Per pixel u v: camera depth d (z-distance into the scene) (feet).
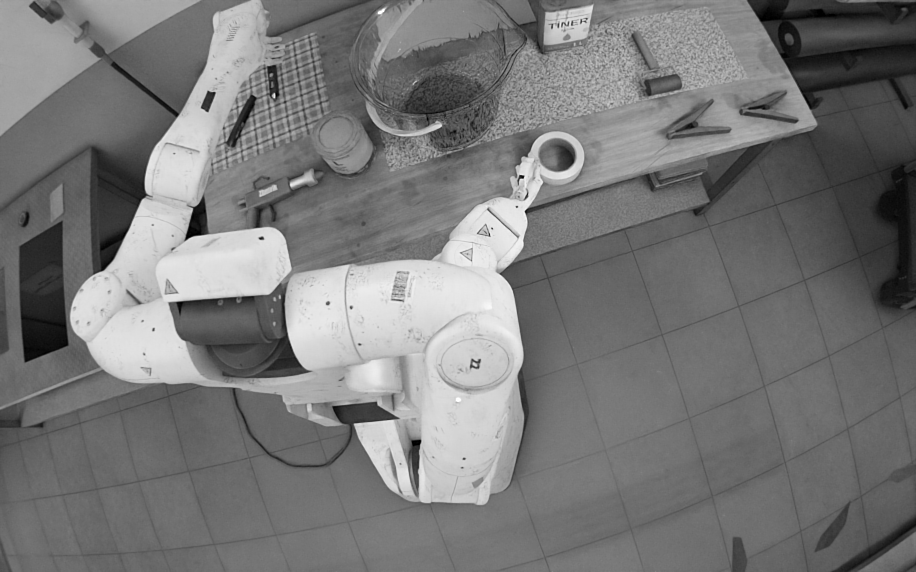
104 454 6.055
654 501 6.020
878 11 6.339
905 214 5.420
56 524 5.777
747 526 5.928
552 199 3.822
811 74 5.486
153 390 6.251
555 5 3.398
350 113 3.439
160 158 2.122
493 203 2.851
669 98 3.899
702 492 6.029
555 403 6.251
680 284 6.496
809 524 5.899
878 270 6.517
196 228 6.531
